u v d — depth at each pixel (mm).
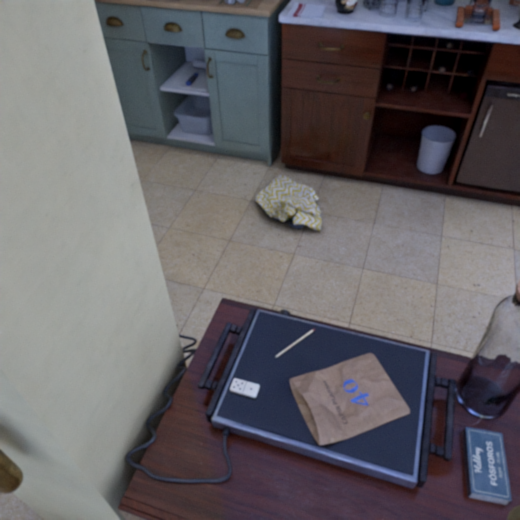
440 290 2094
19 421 591
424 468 725
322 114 2402
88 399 647
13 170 435
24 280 479
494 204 2496
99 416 686
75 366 599
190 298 2102
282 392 821
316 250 2291
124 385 741
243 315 995
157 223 2461
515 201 2460
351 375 832
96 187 562
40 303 510
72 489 784
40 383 539
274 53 2389
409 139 2788
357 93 2260
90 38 497
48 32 440
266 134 2622
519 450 784
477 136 2244
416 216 2444
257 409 800
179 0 2285
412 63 2327
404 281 2137
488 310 2010
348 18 2059
